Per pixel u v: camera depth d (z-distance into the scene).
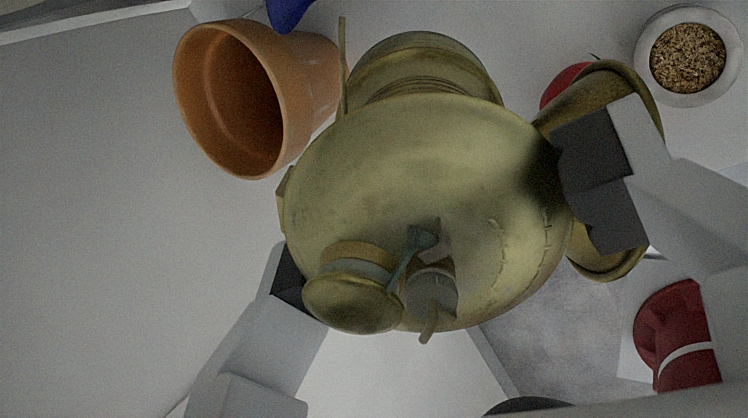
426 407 1.242
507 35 0.330
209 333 0.410
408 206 0.065
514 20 0.322
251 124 0.426
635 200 0.054
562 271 1.259
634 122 0.056
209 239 0.441
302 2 0.287
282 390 0.090
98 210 0.368
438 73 0.106
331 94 0.388
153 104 0.436
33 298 0.310
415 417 1.199
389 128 0.064
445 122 0.063
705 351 0.430
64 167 0.356
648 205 0.051
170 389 0.367
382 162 0.064
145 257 0.388
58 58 0.374
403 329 0.083
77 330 0.327
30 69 0.352
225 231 0.457
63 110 0.367
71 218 0.349
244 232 0.473
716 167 0.294
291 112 0.321
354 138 0.065
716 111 0.277
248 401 0.077
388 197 0.065
